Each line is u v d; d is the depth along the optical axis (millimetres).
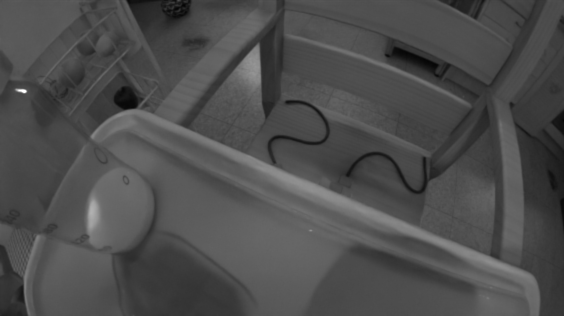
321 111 427
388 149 384
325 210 139
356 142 393
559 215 709
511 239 126
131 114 169
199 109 216
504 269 97
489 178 904
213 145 150
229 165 155
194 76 221
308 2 262
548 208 757
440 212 854
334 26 1491
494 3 603
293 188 139
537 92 756
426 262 120
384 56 1324
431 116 310
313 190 133
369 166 371
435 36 214
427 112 309
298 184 135
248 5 1702
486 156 963
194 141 154
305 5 268
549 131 828
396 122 1077
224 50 238
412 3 198
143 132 176
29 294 96
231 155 146
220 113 1140
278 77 398
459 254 109
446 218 838
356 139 396
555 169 869
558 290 470
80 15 409
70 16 387
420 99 299
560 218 697
